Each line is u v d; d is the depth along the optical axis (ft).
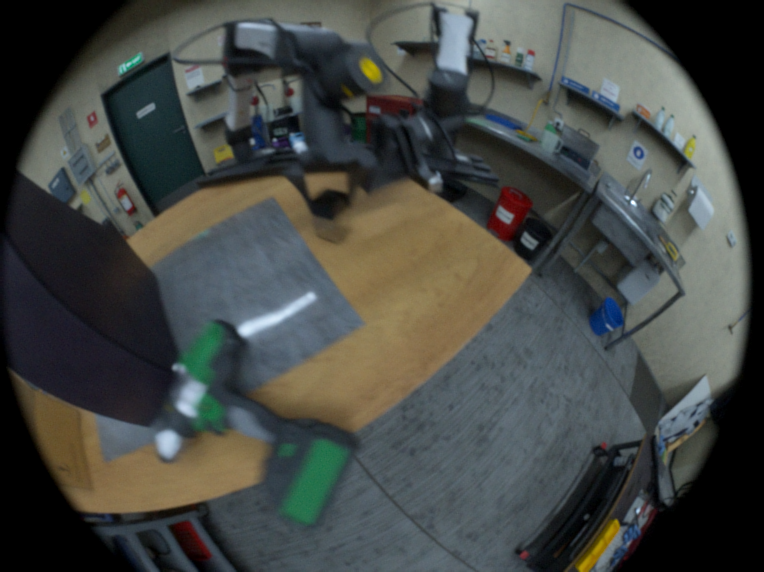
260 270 1.050
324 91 0.568
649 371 2.613
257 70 0.846
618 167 2.498
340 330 0.871
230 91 0.964
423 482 2.375
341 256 1.115
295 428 0.492
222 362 0.620
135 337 0.445
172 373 0.565
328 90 0.553
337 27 4.786
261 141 6.589
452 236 1.233
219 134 6.038
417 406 3.174
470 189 7.358
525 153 4.848
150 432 0.467
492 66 3.679
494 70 3.740
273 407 0.670
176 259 1.105
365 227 1.256
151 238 1.276
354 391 0.729
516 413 2.948
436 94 0.697
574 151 3.034
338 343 0.840
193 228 1.304
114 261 0.499
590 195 3.686
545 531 1.174
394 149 0.925
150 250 1.179
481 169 1.770
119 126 2.523
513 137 3.477
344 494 2.248
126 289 0.531
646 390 2.301
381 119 0.850
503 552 1.146
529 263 5.153
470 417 3.007
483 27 2.728
